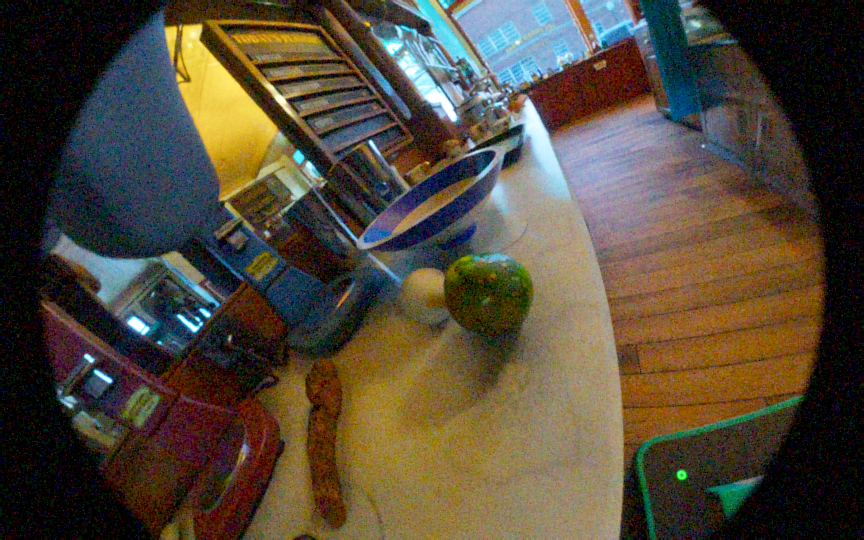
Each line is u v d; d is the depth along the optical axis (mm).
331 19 672
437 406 122
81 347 109
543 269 153
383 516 83
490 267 111
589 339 99
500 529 59
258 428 166
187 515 148
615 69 2429
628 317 835
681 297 719
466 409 111
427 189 314
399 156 836
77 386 89
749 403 351
